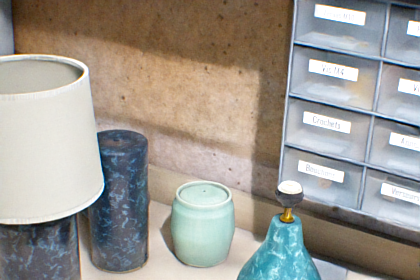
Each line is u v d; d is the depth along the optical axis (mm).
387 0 803
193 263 1089
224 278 1072
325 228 1134
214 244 1067
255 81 1112
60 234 857
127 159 971
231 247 1159
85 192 820
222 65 1131
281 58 1075
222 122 1175
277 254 873
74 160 791
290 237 865
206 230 1052
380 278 1103
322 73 881
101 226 1021
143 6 1157
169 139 1246
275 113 1119
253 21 1071
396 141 870
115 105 1275
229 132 1177
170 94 1205
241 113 1150
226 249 1099
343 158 917
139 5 1160
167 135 1245
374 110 871
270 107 1119
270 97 1111
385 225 1103
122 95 1257
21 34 1321
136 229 1036
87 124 806
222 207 1057
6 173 752
